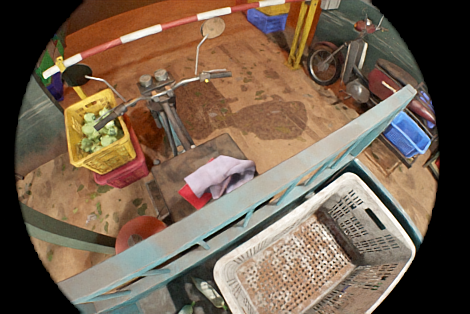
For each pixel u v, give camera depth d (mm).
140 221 813
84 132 1468
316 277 830
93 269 253
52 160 2000
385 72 1658
